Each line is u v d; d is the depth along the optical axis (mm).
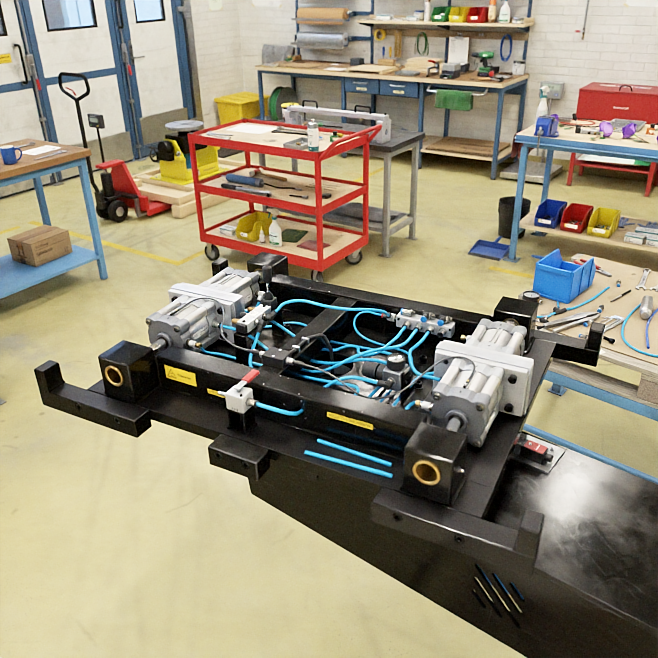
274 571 2316
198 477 2754
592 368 3433
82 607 2199
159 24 7214
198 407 1533
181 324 1633
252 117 8144
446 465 1193
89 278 4573
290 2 7685
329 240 4568
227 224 4897
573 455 1538
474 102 6957
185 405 1541
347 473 1322
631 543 1301
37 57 6157
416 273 4539
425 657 2015
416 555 1464
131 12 6880
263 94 8430
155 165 7213
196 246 5065
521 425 1452
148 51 7183
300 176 4718
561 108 6499
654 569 1244
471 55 6393
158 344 1639
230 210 5809
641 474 2259
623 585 1214
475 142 6873
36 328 3942
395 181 6494
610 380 2241
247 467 1374
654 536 1316
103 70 6774
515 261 4669
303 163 7163
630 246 4288
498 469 1324
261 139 4304
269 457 1404
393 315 1764
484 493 1265
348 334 1824
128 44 6943
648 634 1147
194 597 2226
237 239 4620
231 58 8235
